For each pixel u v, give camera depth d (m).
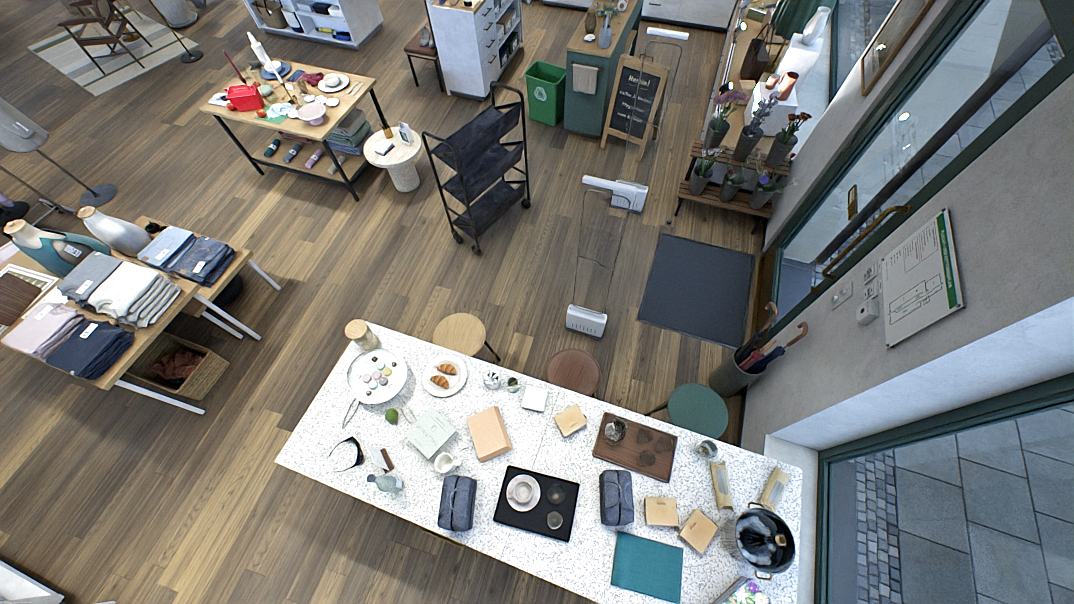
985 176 1.350
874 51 2.438
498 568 2.437
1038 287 1.065
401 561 2.466
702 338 3.139
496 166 3.062
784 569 1.455
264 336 3.244
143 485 2.715
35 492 2.710
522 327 3.228
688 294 3.336
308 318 3.316
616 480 1.637
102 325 2.355
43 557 2.523
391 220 3.814
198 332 3.277
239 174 4.171
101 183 4.155
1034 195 1.156
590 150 4.221
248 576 2.447
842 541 2.070
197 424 2.909
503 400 1.998
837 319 1.982
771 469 1.814
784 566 1.469
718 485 1.762
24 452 2.841
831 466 2.192
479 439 1.837
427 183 4.042
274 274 3.541
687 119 4.427
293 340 3.220
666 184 3.956
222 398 2.999
